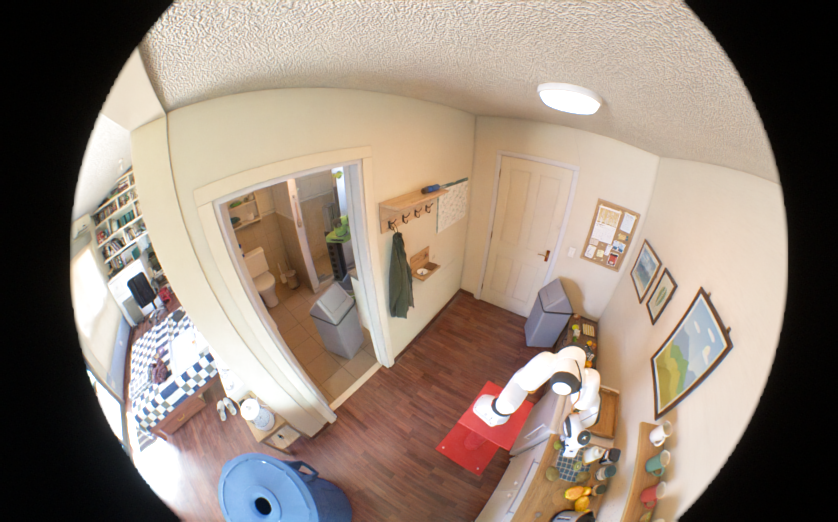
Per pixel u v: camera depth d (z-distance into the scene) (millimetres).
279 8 137
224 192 577
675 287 761
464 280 3203
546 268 2388
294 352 2192
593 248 1939
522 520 442
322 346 2335
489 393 1136
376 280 1583
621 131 951
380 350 2050
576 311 2332
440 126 1646
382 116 1138
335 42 346
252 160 646
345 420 1599
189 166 415
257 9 110
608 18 117
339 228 2424
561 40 265
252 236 2710
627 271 1700
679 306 680
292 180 2311
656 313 925
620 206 1589
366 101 1000
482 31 319
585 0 104
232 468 462
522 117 1715
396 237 1469
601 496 402
